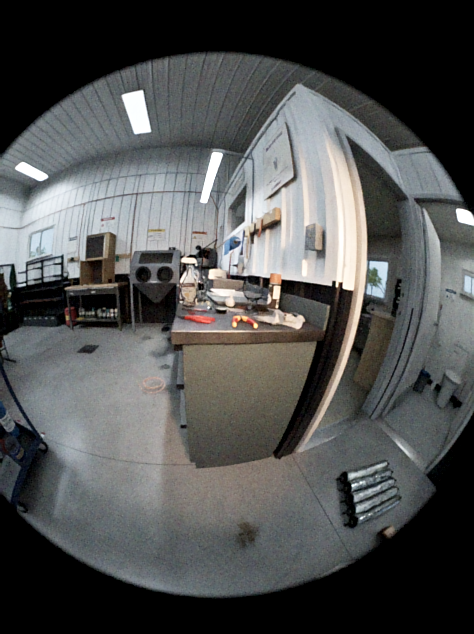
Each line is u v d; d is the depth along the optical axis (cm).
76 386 127.9
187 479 69.6
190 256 297.1
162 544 25.1
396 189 46.7
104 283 265.8
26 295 258.9
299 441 85.8
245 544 28.5
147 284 273.0
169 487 62.4
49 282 273.6
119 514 36.0
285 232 87.8
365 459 63.2
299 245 76.5
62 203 219.3
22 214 172.6
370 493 31.6
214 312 75.9
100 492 44.8
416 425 63.9
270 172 87.2
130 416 111.9
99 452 72.1
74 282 289.5
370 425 93.2
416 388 109.9
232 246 152.6
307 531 28.7
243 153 263.6
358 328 241.9
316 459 78.1
